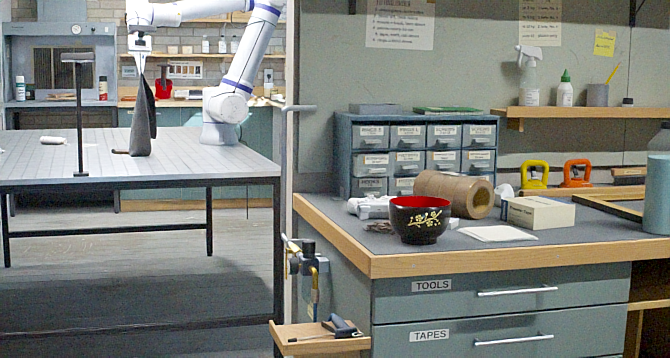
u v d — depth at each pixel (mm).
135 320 3841
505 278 1749
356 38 2307
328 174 2371
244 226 5962
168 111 6288
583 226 1949
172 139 4249
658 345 2318
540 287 1778
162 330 3173
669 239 1833
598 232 1885
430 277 1698
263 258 5062
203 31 6844
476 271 1703
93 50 6409
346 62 2311
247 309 4059
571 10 2483
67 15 6199
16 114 6481
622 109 2463
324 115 2319
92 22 6013
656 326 2328
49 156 3508
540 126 2519
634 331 2136
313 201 2211
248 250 5255
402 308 1692
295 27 2271
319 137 2326
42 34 5924
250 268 4823
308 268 1992
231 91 3842
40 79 6348
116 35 6647
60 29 5955
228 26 6896
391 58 2346
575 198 2266
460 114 2275
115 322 3802
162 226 4950
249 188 6581
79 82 2936
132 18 3593
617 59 2558
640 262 2217
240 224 6027
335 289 1962
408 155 2221
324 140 2331
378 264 1637
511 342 1738
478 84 2436
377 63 2337
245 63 3860
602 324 1844
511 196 2184
